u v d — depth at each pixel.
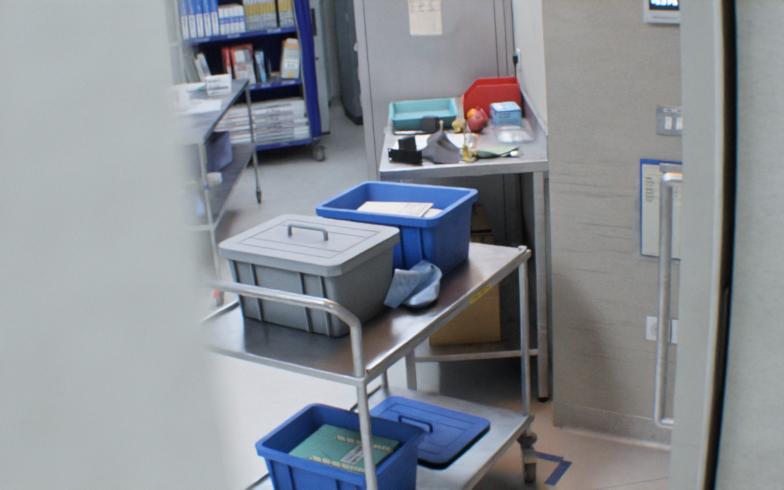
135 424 0.152
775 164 1.339
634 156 2.939
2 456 0.128
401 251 2.657
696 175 1.364
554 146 3.077
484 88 3.953
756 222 1.382
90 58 0.136
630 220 3.013
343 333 2.366
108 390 0.146
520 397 3.644
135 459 0.152
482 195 4.684
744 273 1.417
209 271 5.274
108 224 0.143
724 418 1.506
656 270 3.016
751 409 1.475
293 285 2.376
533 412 3.523
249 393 3.839
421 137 3.718
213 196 5.153
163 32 0.148
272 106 7.373
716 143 1.339
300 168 7.351
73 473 0.140
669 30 2.750
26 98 0.126
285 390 3.847
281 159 7.687
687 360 1.461
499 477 3.120
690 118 1.342
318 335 2.388
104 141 0.140
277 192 6.739
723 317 1.535
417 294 2.502
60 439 0.138
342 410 2.759
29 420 0.132
